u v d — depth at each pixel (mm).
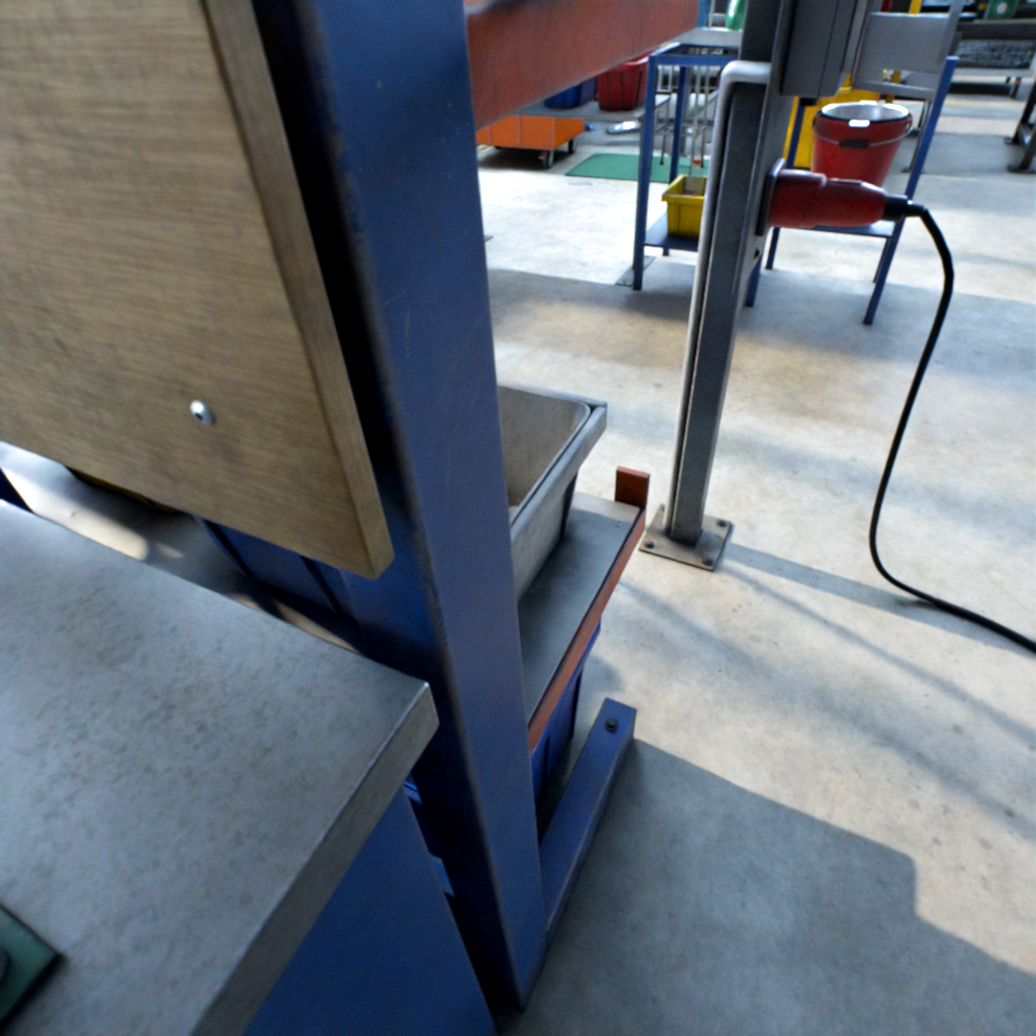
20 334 258
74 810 274
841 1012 878
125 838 264
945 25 731
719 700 1241
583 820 989
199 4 135
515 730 484
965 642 1309
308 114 174
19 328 256
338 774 280
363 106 182
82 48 155
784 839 1048
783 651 1316
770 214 1019
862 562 1484
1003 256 2722
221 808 272
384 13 180
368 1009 406
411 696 307
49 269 220
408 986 464
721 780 1125
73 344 244
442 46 206
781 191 995
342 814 269
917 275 2622
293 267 175
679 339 2318
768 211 1013
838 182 980
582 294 2643
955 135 4190
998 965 907
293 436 217
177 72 147
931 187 3436
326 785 277
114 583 373
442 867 782
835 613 1380
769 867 1018
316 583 607
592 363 2222
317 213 193
